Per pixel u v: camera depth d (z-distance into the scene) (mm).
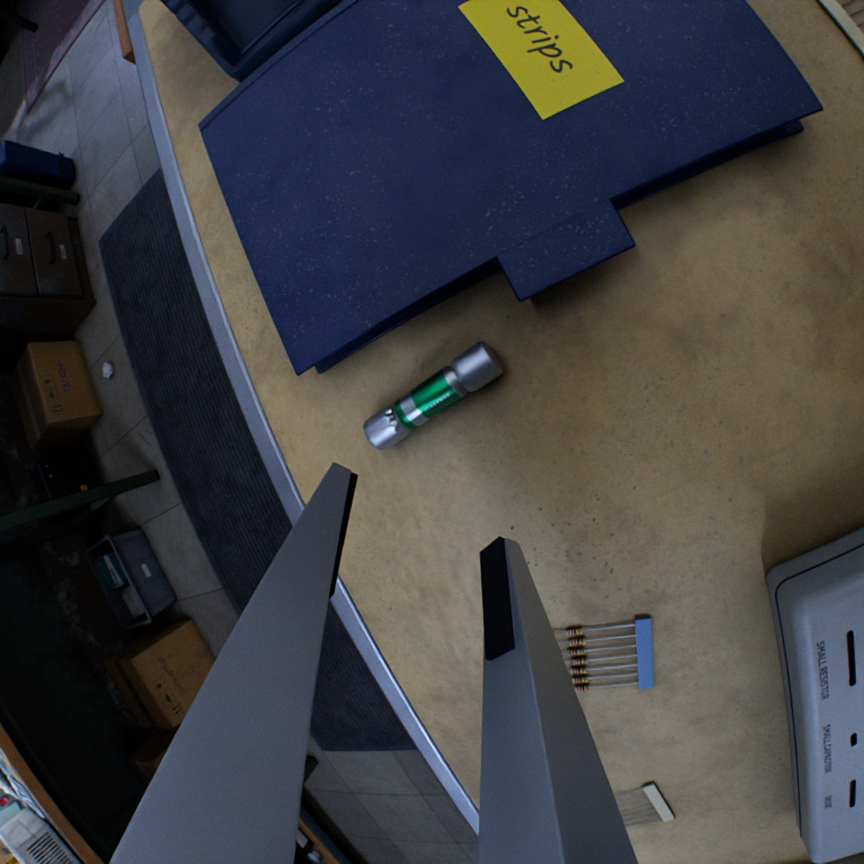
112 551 1403
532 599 101
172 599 1427
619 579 148
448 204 128
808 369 116
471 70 116
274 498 1190
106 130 1209
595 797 64
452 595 170
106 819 1017
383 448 156
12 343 1200
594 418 142
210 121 149
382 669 189
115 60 1151
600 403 141
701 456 133
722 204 116
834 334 111
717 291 122
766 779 140
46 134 1350
